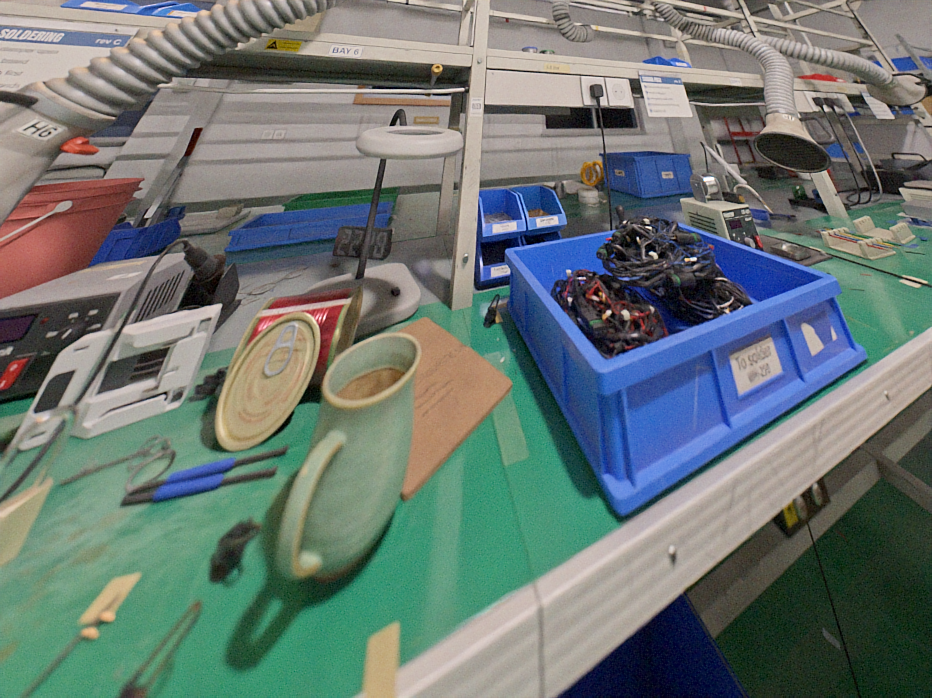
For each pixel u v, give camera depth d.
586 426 0.264
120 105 0.371
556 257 0.517
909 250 0.668
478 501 0.225
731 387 0.286
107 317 0.356
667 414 0.255
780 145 0.863
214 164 2.215
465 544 0.201
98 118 0.348
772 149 0.825
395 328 0.422
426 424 0.279
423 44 0.657
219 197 2.143
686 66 1.033
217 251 0.703
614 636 0.180
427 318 0.437
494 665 0.160
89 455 0.260
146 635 0.166
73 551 0.200
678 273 0.397
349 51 0.590
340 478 0.196
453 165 0.890
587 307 0.376
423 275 0.578
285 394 0.291
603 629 0.180
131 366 0.307
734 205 0.684
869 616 0.623
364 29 3.132
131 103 0.377
